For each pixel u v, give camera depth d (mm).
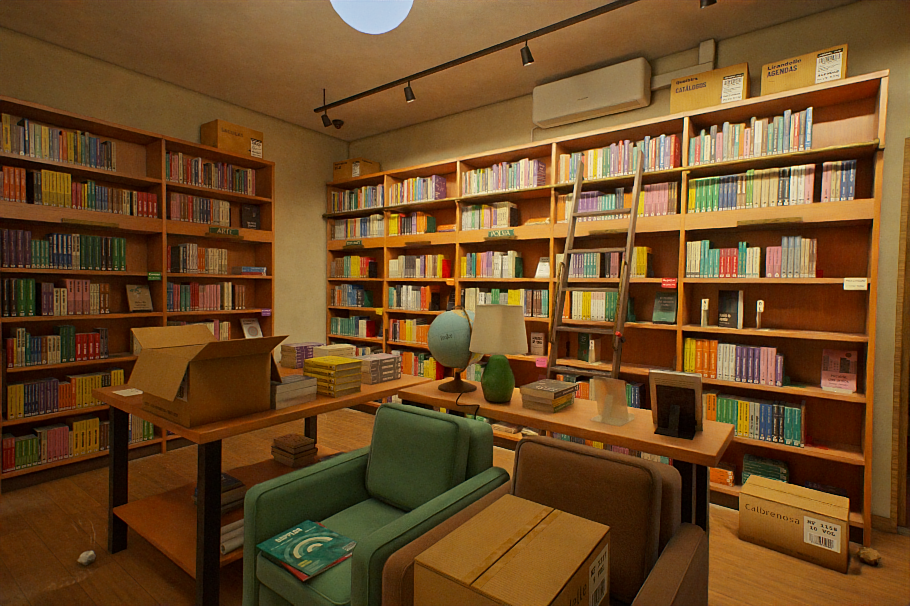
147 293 3603
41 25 3043
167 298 3613
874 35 2629
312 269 4942
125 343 3627
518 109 3961
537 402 1908
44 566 2194
